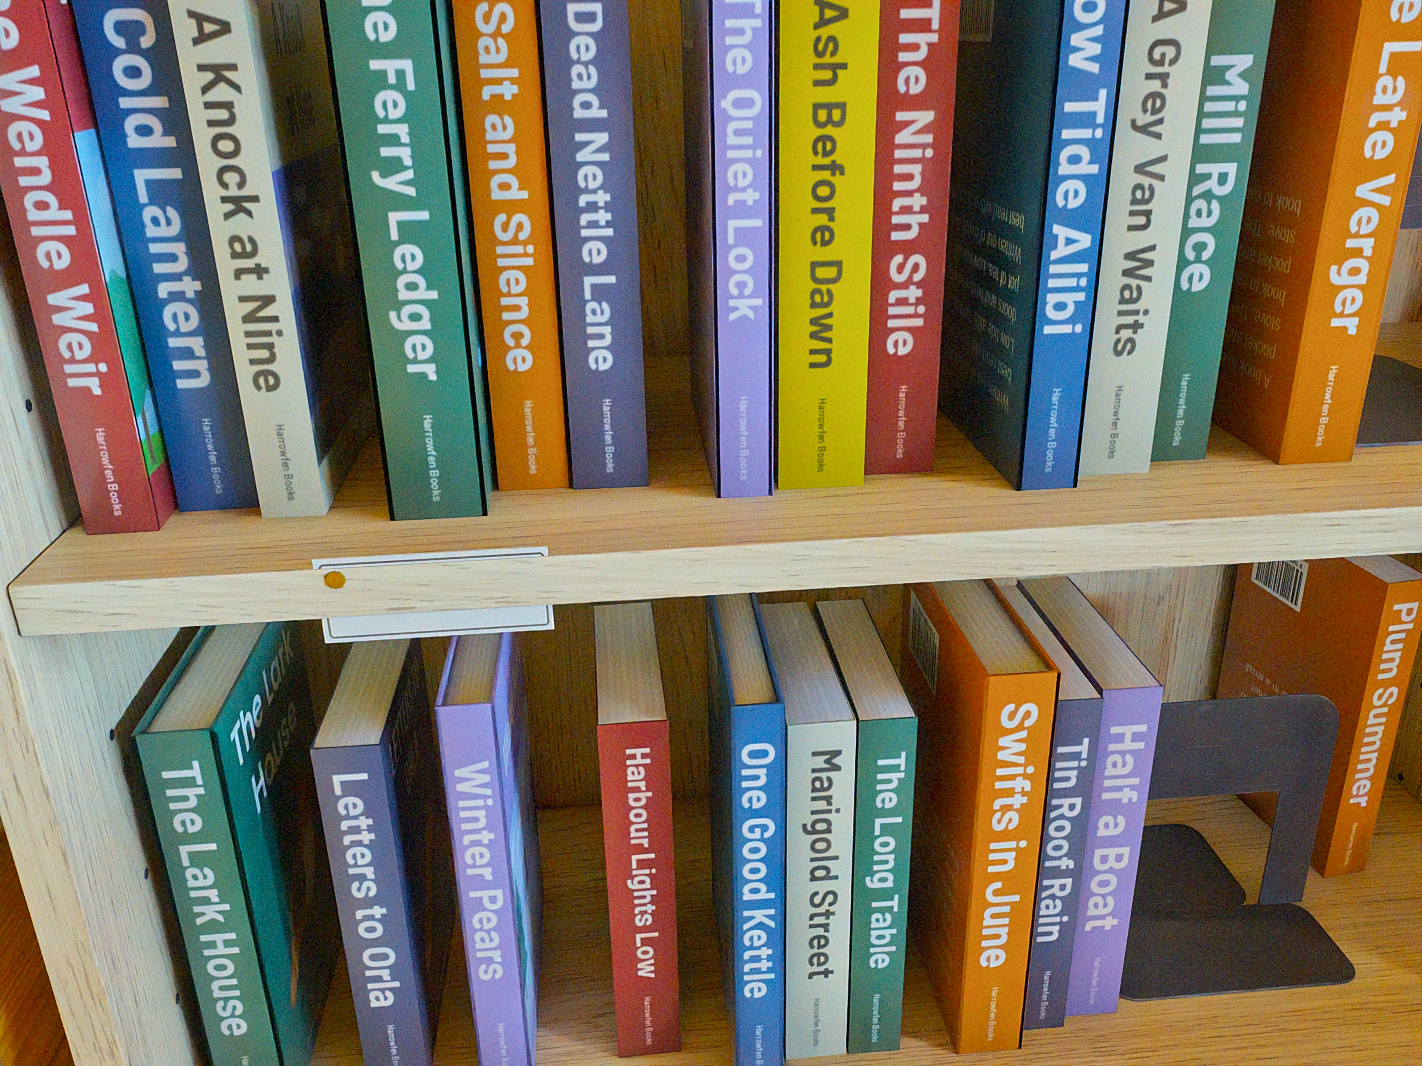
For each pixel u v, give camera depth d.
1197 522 0.413
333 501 0.444
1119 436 0.449
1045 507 0.425
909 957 0.611
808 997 0.540
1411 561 0.720
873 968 0.536
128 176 0.391
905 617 0.601
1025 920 0.526
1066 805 0.517
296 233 0.412
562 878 0.673
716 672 0.528
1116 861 0.540
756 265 0.407
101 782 0.442
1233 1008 0.577
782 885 0.493
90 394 0.399
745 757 0.468
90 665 0.439
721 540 0.403
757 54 0.381
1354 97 0.409
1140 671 0.518
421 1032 0.534
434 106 0.373
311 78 0.447
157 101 0.383
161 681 0.505
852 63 0.390
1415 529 0.423
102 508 0.414
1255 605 0.695
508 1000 0.521
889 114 0.408
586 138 0.402
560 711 0.711
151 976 0.479
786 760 0.492
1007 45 0.423
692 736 0.727
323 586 0.390
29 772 0.399
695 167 0.455
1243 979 0.592
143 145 0.388
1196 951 0.610
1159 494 0.435
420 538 0.410
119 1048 0.448
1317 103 0.424
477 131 0.400
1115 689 0.504
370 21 0.362
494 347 0.429
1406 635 0.607
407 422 0.411
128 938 0.459
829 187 0.405
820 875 0.514
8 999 0.501
